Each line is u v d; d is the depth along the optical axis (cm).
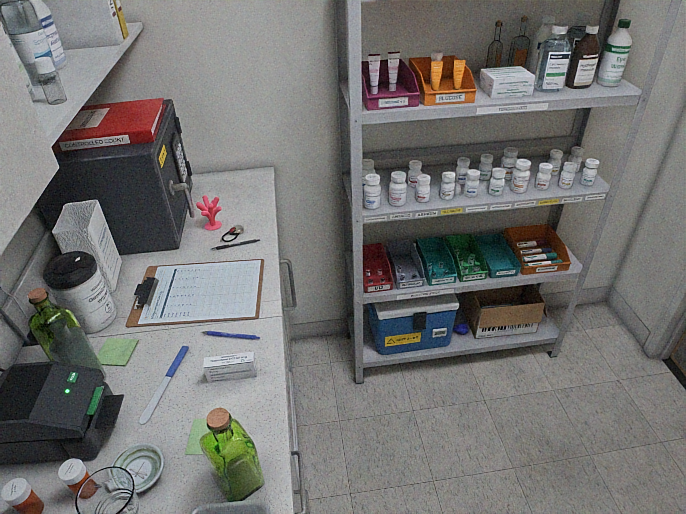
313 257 204.6
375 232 201.0
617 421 193.0
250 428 93.4
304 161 177.0
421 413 199.4
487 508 168.4
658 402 199.0
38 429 81.6
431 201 164.1
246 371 101.3
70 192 123.3
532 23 157.2
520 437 189.3
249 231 144.8
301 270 208.0
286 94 161.1
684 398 199.9
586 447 184.8
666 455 180.7
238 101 160.3
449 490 174.0
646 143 191.8
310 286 214.2
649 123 186.3
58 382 87.7
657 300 210.0
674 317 200.8
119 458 86.8
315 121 168.2
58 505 82.2
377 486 176.1
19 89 63.6
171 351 109.1
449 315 197.3
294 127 168.5
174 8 140.7
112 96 153.6
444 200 164.4
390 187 159.5
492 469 179.6
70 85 98.1
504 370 215.0
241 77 155.7
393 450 187.0
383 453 186.1
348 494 174.1
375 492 174.3
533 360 218.8
